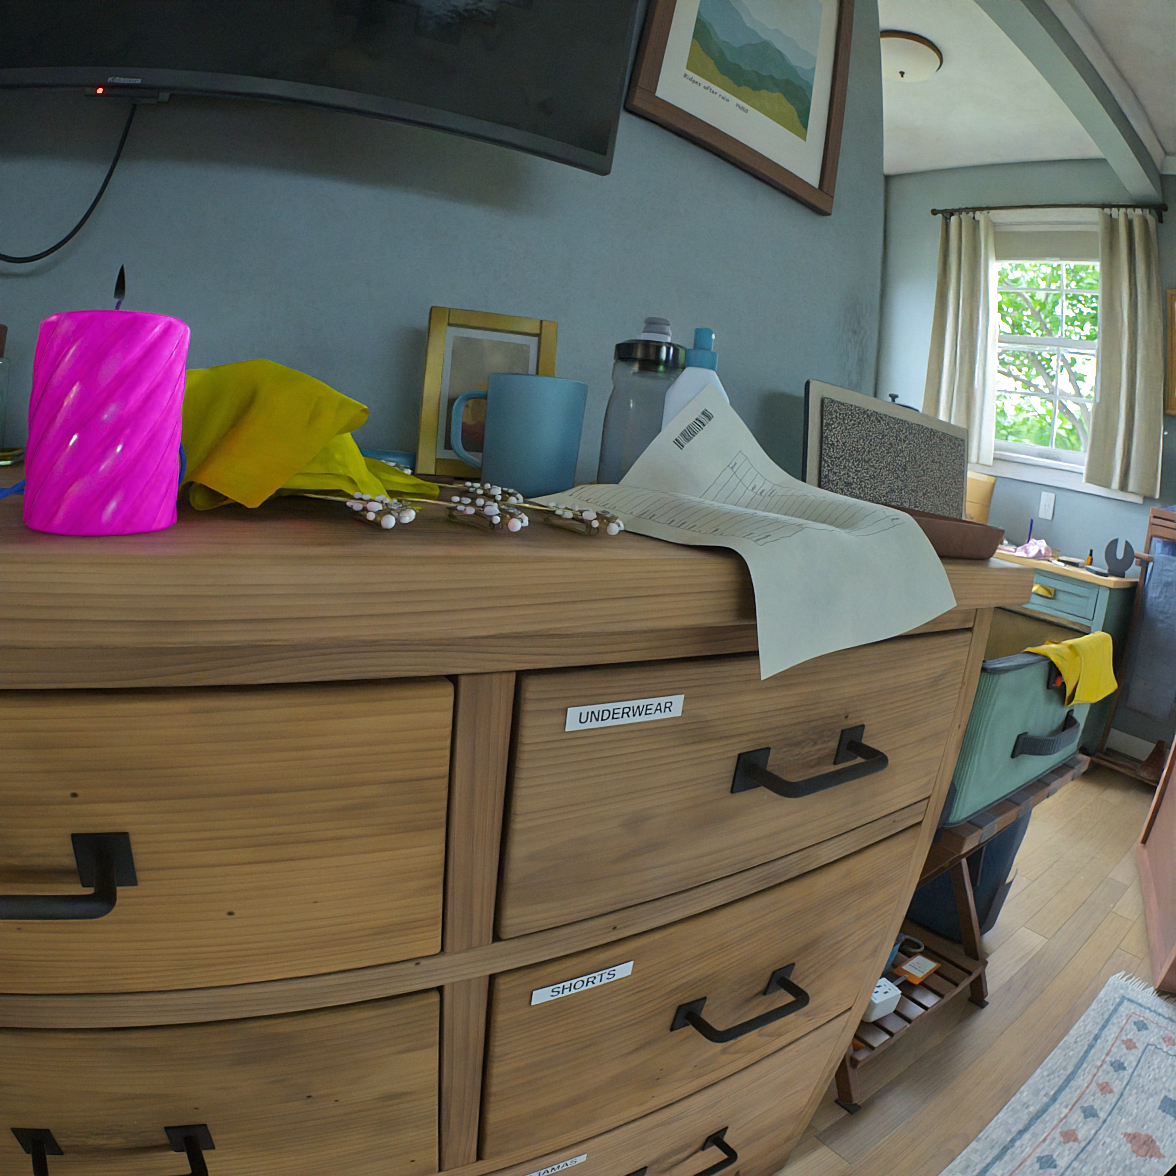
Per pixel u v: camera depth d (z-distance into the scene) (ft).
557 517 1.562
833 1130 2.727
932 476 3.710
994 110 7.324
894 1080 3.044
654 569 1.140
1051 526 8.946
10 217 1.670
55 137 1.667
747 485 1.866
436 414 2.282
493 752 1.181
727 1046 1.799
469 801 1.177
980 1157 2.339
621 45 2.061
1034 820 6.217
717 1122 1.942
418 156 2.378
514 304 2.723
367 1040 1.157
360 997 1.142
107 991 0.878
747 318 3.330
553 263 2.764
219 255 2.117
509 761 1.217
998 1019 3.431
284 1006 1.065
